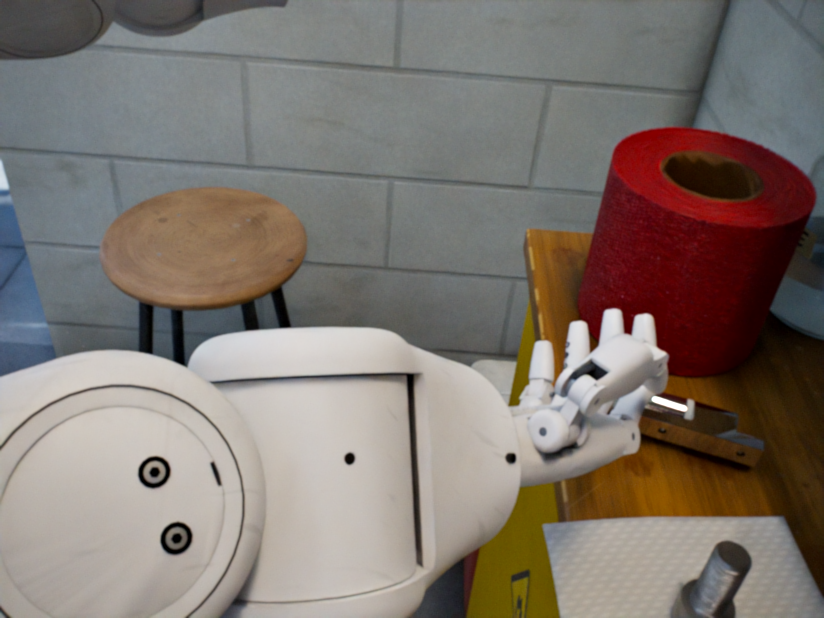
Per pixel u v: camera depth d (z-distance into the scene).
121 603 0.197
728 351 0.606
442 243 1.509
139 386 0.206
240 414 0.246
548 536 0.491
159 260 1.160
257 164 1.417
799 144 0.962
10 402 0.193
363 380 0.252
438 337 1.653
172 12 0.486
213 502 0.211
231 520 0.213
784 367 0.633
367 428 0.251
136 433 0.204
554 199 1.442
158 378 0.209
